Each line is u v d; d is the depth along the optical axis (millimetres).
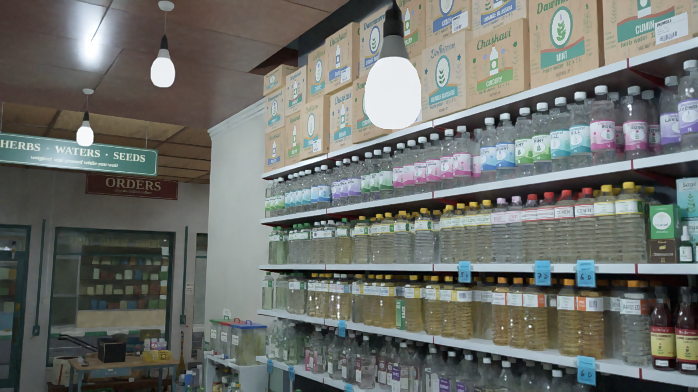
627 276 2216
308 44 4586
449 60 2679
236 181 5662
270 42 3887
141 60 4257
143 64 4340
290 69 4246
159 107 5507
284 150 4159
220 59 4216
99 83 4813
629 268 1888
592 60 2074
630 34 1960
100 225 9505
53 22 3618
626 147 2051
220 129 6068
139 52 4099
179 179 9949
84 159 5711
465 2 2657
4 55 4202
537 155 2251
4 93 5126
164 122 6072
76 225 9324
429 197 2750
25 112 5755
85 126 4917
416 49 2940
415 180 2867
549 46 2238
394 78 1266
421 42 2910
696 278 2005
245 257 5339
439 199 2744
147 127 6295
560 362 2080
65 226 9242
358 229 3268
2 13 3500
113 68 4437
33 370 8842
